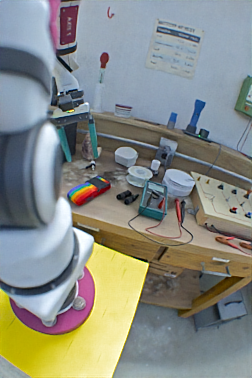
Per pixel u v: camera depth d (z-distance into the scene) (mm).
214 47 521
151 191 523
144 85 731
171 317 960
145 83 723
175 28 507
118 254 393
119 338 234
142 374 620
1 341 171
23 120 72
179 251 476
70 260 168
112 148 814
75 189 463
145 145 740
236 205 530
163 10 456
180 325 912
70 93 288
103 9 491
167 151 664
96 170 631
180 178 591
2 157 69
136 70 689
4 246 94
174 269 944
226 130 766
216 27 449
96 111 738
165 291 927
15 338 186
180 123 813
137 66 675
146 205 459
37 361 166
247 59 501
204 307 788
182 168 798
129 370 637
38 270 115
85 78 754
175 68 640
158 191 531
